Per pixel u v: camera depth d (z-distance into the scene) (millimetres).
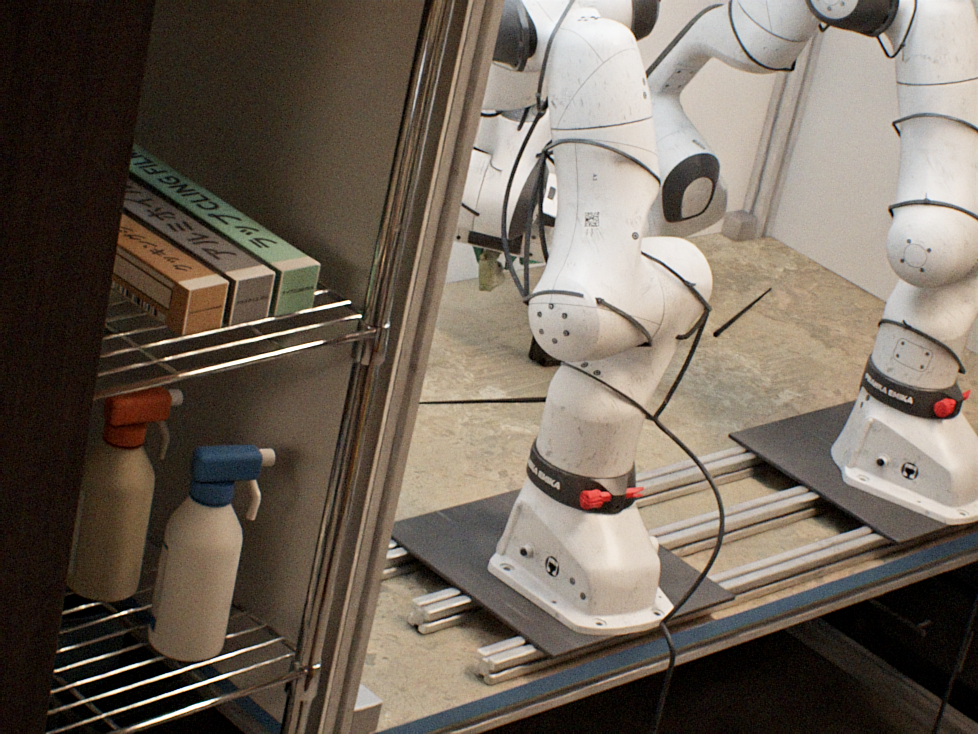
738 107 4064
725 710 4351
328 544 2482
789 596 3175
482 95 2419
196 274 2307
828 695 4456
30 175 1963
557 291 2822
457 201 2460
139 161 2508
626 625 2944
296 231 2576
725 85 4019
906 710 4091
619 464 2962
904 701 4098
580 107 2834
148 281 2313
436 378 3511
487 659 2863
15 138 1937
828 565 3233
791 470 3391
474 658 2908
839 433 3517
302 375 2604
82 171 1998
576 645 2903
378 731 2746
